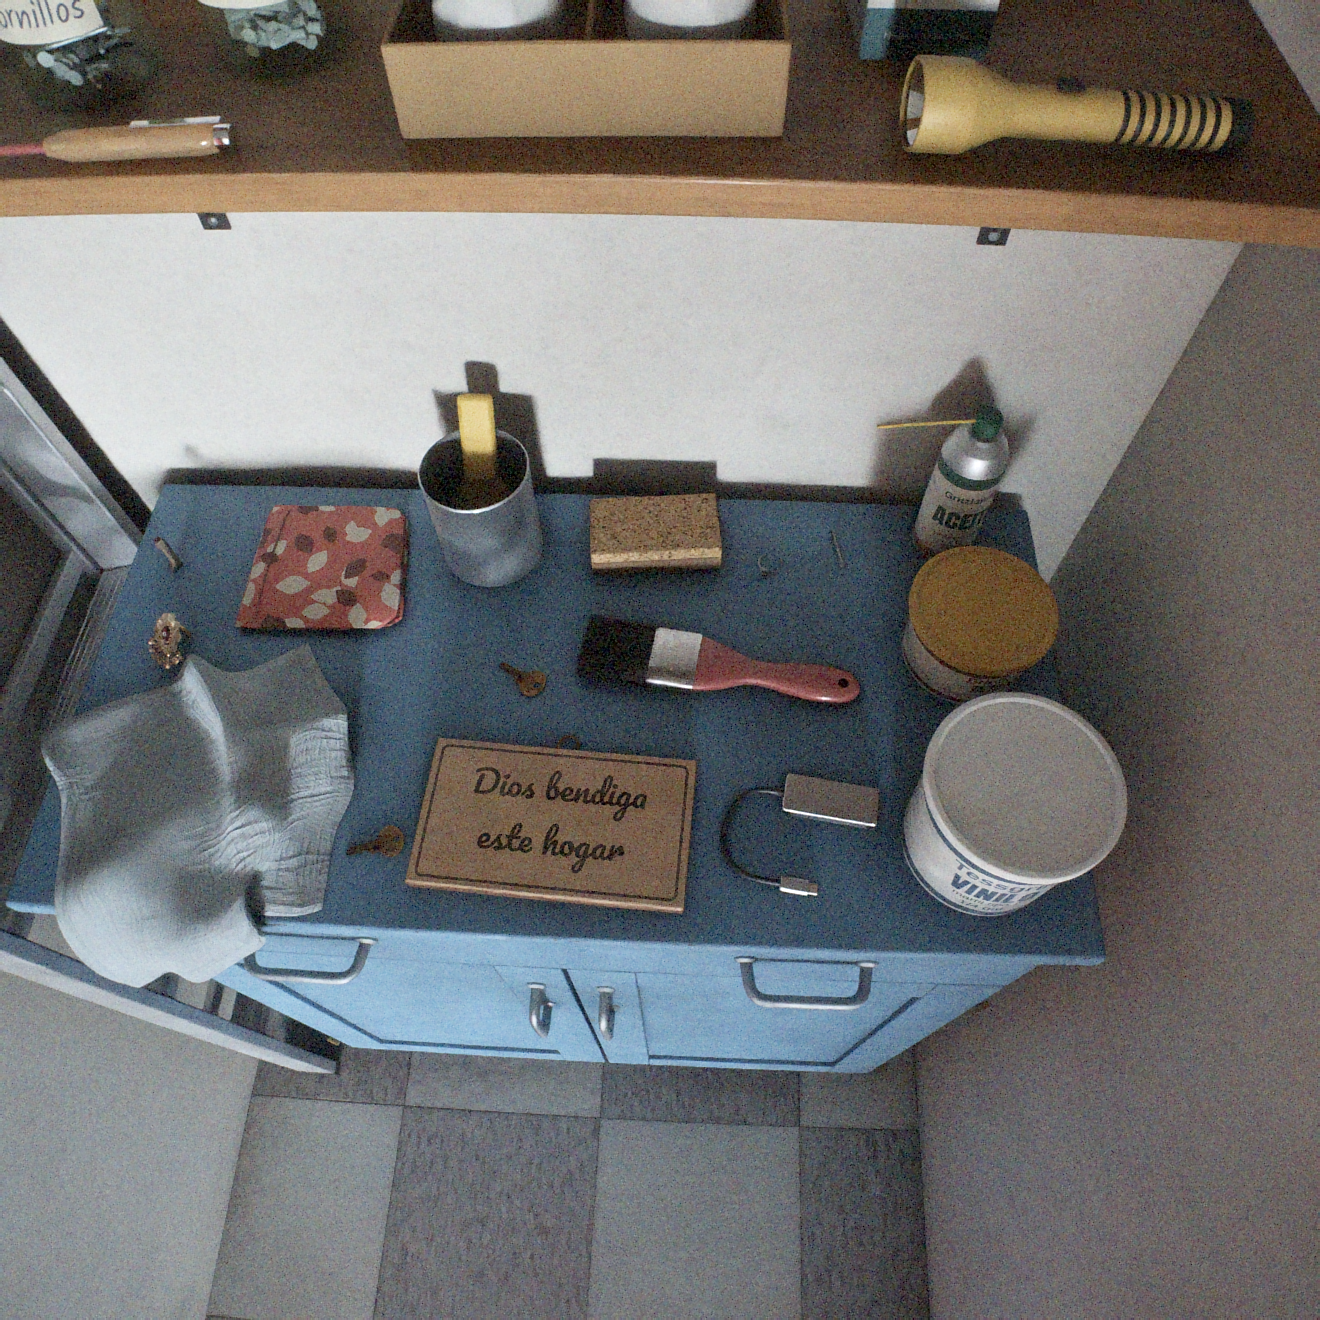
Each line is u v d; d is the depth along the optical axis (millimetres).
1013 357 727
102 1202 1033
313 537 823
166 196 412
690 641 763
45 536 923
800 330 716
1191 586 692
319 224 651
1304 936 541
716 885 680
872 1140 1391
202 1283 1264
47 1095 940
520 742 737
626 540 798
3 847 799
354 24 469
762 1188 1360
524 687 759
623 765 714
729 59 383
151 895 664
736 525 842
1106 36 463
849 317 703
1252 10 482
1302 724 554
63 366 775
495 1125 1404
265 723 734
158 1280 1149
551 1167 1375
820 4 476
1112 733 818
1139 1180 720
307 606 787
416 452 854
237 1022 1217
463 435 748
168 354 760
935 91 376
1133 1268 717
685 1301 1287
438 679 765
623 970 806
